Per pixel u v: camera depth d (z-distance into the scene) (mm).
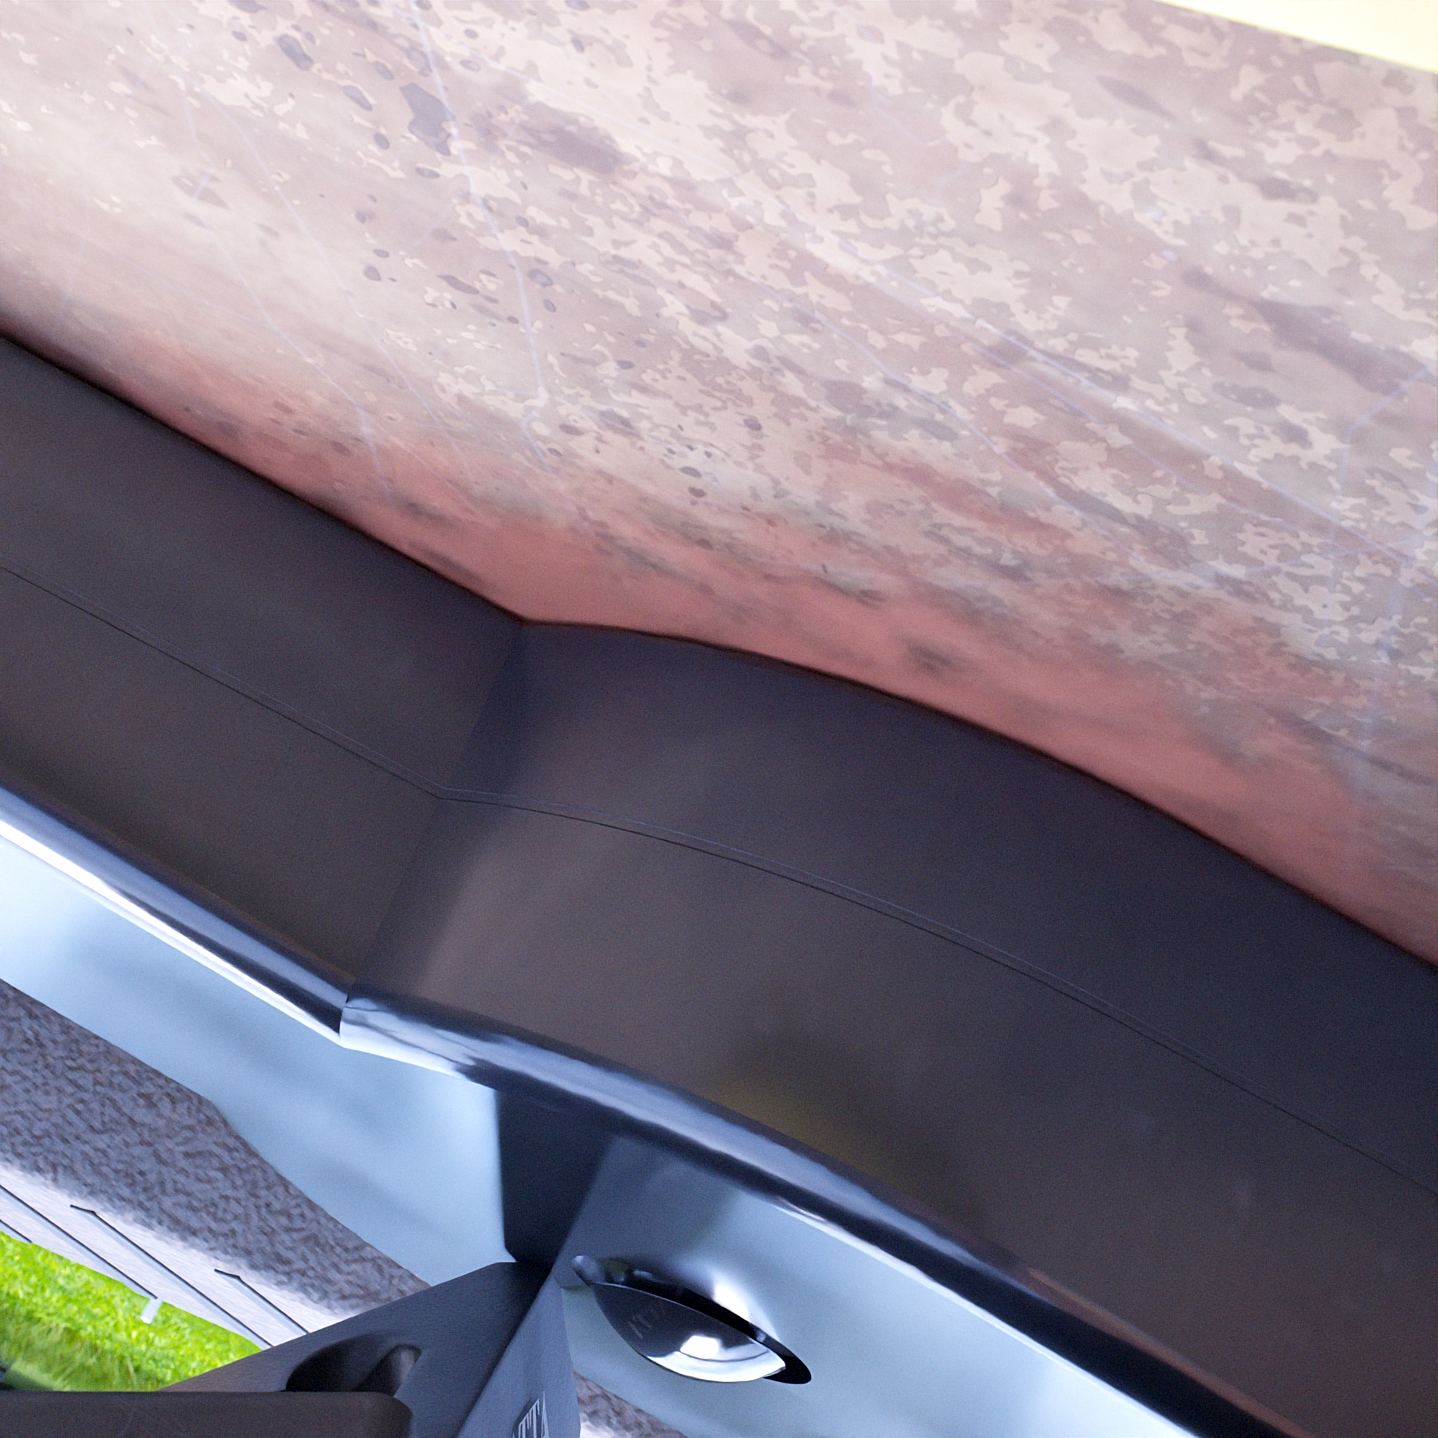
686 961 147
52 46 128
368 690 158
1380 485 117
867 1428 181
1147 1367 144
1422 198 100
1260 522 124
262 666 156
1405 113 96
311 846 155
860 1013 145
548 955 149
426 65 117
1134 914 150
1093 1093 146
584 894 150
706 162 115
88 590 154
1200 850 152
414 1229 192
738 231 119
